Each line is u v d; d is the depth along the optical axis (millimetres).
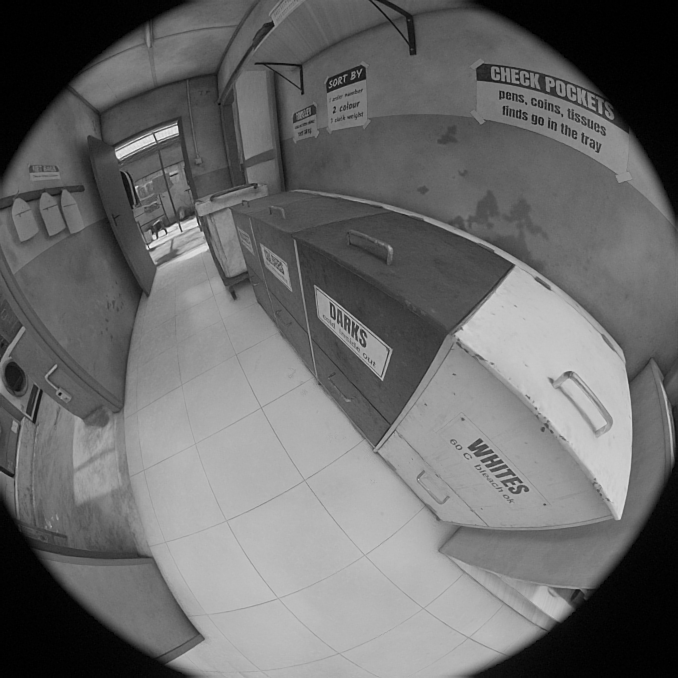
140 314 1536
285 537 526
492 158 284
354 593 348
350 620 248
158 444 742
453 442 303
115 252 1274
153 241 3933
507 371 171
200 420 860
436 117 312
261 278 990
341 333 498
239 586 340
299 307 680
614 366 130
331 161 757
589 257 190
